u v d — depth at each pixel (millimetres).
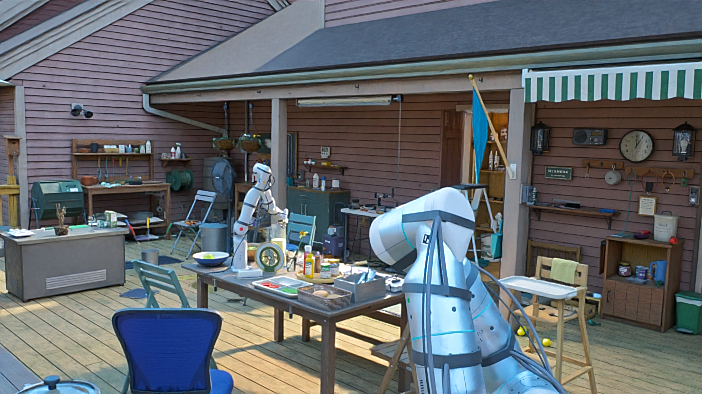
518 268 5073
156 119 9459
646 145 5602
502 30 5335
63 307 5571
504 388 1081
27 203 8186
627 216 5729
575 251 6100
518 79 4898
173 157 9552
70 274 5967
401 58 5651
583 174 6083
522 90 4879
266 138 9655
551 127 6302
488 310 1067
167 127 9607
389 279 3768
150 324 2512
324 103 6604
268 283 3670
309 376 4125
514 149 4964
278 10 10970
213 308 5654
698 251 5367
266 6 10799
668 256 5177
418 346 929
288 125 9333
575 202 6068
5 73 7826
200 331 2553
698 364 4528
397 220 1028
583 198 6107
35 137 8190
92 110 8717
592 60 4356
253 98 7442
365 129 8176
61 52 8326
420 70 5444
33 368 4146
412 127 7606
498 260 8110
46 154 8323
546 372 1017
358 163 8317
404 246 1025
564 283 6307
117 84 8949
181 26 9618
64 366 4194
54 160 8397
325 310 3207
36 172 8245
